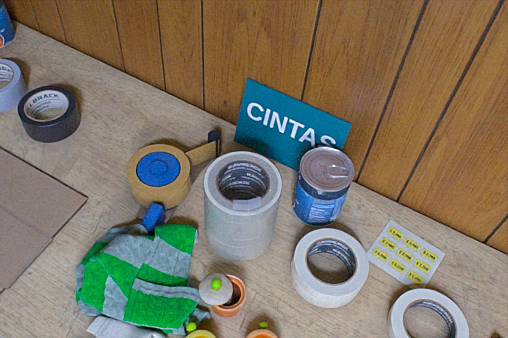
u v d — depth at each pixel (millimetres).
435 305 799
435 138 788
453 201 862
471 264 863
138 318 741
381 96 786
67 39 1132
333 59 784
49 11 1092
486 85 681
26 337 757
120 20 988
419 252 871
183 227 839
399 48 711
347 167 835
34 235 849
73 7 1038
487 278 849
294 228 888
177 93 1058
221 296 751
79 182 925
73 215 880
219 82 964
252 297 811
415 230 897
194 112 1038
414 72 725
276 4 768
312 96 863
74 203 889
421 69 716
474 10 619
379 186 934
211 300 749
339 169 830
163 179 871
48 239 846
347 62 774
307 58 810
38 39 1147
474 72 677
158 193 854
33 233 851
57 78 1077
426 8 649
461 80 699
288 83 871
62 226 865
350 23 724
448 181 837
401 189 910
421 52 697
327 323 791
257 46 848
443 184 847
